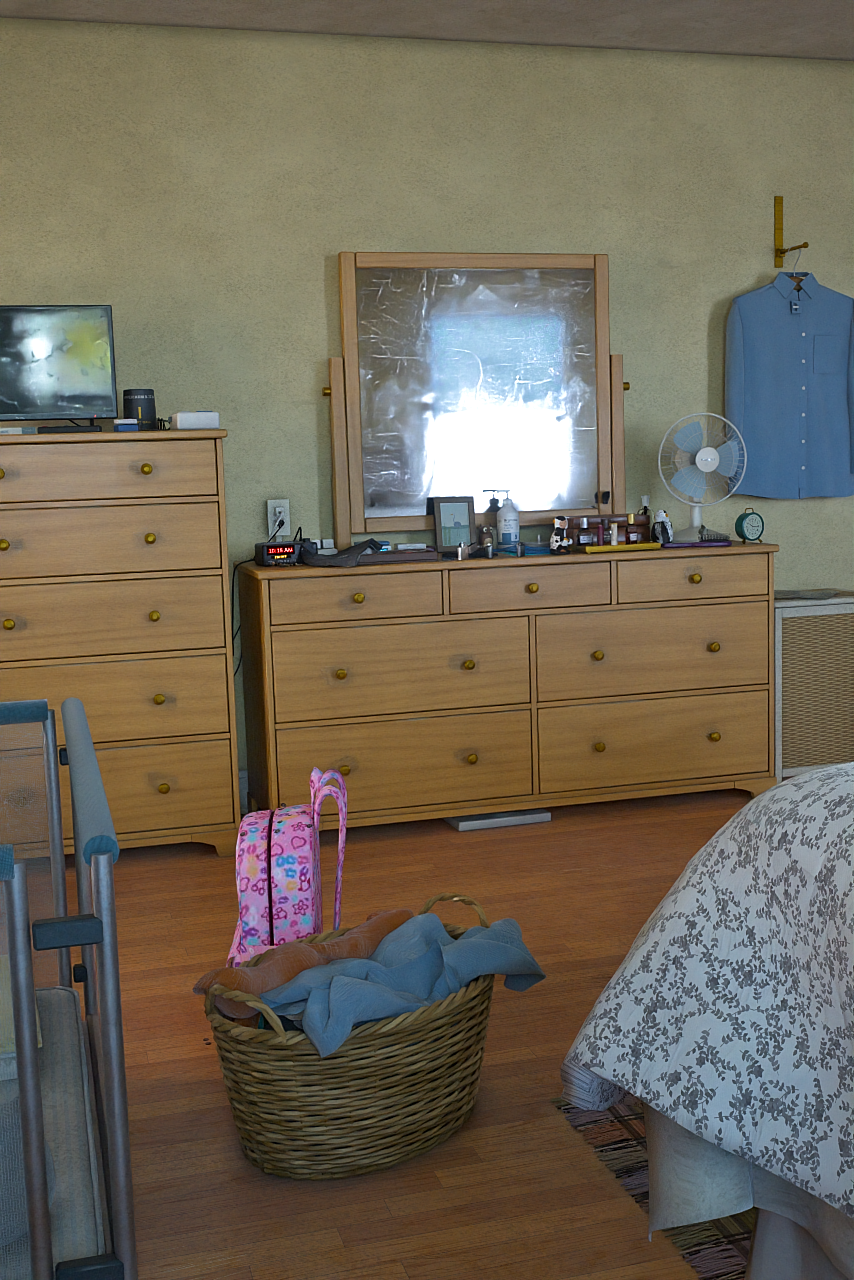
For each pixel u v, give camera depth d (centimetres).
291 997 220.0
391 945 242.8
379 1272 196.2
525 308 459.3
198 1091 254.9
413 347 450.6
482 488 462.0
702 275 482.7
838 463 490.1
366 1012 214.1
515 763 428.2
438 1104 229.5
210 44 430.6
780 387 480.5
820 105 487.8
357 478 449.5
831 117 489.4
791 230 489.9
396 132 448.9
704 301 484.0
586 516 456.1
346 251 448.8
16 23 415.1
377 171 448.7
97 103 423.6
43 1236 157.1
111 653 393.8
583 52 462.7
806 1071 125.4
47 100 419.7
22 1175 156.6
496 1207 212.3
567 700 430.8
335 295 449.3
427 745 419.9
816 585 507.8
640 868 383.4
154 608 395.6
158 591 395.4
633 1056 133.1
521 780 429.3
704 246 481.8
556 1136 233.8
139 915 356.6
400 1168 224.9
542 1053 266.5
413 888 371.8
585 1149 229.2
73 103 421.8
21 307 402.3
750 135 481.9
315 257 446.3
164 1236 207.2
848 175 493.6
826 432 487.6
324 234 446.3
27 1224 167.6
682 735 442.5
